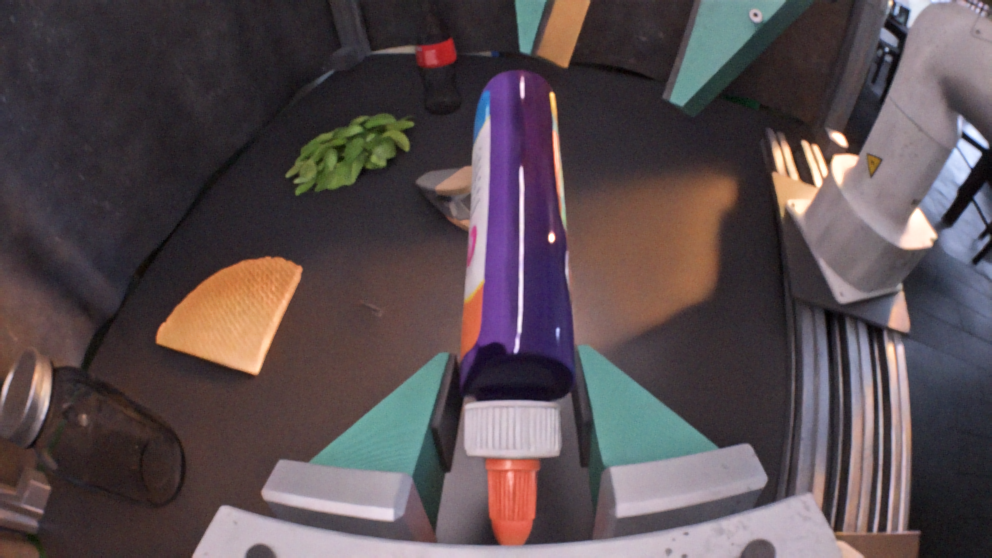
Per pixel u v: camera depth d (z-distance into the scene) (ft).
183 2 1.101
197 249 1.390
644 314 1.094
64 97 0.743
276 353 1.094
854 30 1.034
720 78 0.247
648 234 1.261
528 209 0.339
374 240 1.323
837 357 0.903
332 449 0.270
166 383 1.036
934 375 2.698
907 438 0.641
